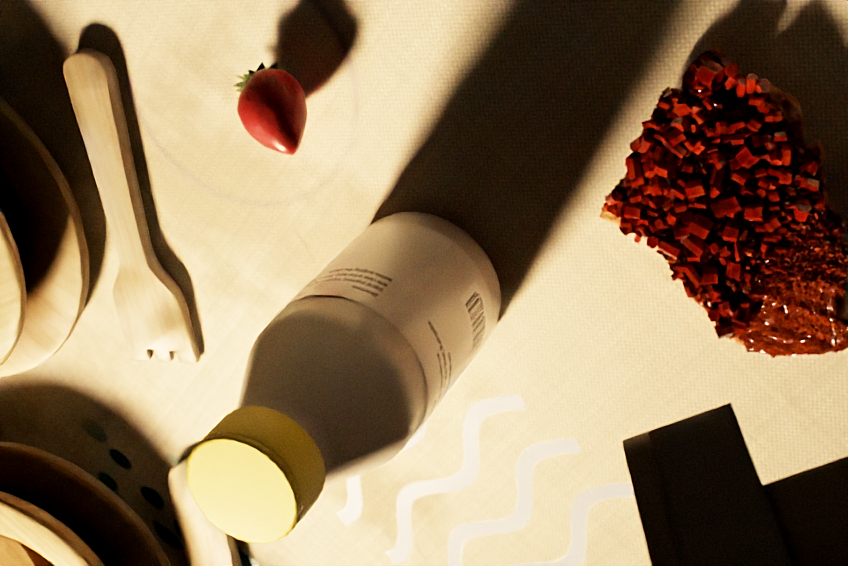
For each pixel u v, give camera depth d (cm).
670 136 41.1
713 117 40.8
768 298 42.9
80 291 53.9
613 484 49.6
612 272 46.0
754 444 46.7
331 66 46.7
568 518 51.1
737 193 41.5
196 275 52.9
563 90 43.9
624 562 51.0
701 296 43.6
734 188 41.4
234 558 57.9
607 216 44.2
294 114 45.8
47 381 58.4
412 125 46.5
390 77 46.1
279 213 50.1
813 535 7.7
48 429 59.7
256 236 51.0
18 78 52.1
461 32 44.4
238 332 53.3
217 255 52.1
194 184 51.0
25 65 51.7
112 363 56.5
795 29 40.3
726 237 41.8
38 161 51.7
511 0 43.3
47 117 52.3
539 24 43.2
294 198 49.6
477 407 50.5
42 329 55.4
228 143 49.7
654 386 47.3
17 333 52.9
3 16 51.1
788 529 7.8
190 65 48.9
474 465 51.7
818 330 42.9
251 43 47.5
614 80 43.1
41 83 51.7
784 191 40.9
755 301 43.0
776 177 40.8
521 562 52.8
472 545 53.4
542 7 43.0
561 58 43.5
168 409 56.5
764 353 45.1
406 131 46.7
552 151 45.0
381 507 54.3
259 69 46.6
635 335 46.7
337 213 49.2
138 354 55.1
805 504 8.0
